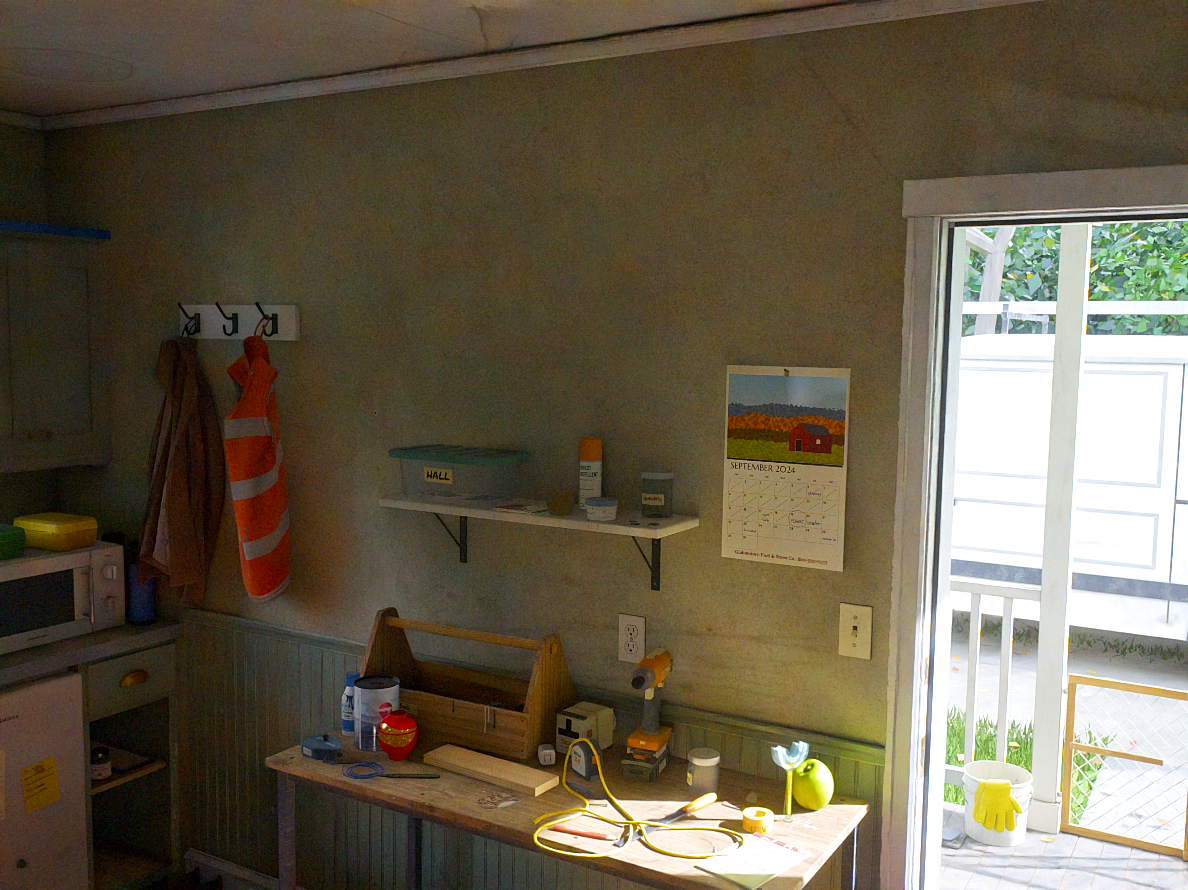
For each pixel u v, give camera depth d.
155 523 3.296
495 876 2.948
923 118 2.241
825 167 2.350
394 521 3.034
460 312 2.865
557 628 2.789
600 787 2.424
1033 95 2.134
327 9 2.405
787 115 2.384
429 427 2.946
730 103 2.447
